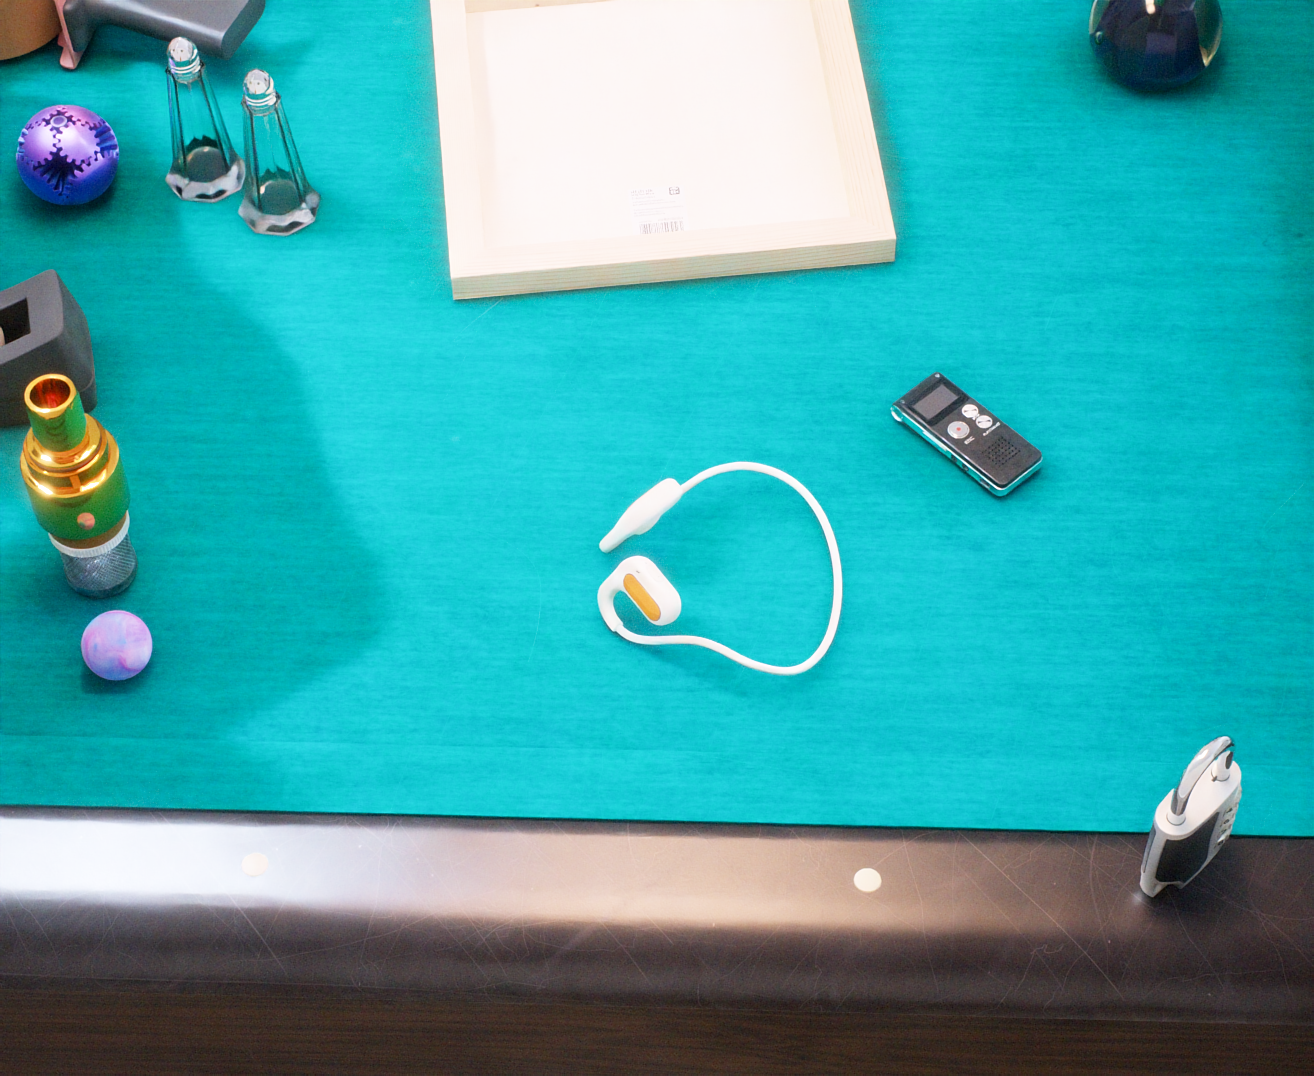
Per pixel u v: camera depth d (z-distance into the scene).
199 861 1.359
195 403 1.583
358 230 1.659
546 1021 1.385
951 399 1.555
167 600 1.502
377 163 1.691
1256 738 1.434
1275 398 1.566
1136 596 1.488
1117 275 1.623
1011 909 1.333
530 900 1.342
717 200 1.662
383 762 1.390
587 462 1.551
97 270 1.645
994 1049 1.388
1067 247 1.637
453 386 1.586
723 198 1.663
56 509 1.431
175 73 1.613
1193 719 1.441
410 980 1.335
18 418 1.571
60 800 1.381
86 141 1.638
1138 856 1.348
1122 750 1.431
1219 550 1.505
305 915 1.342
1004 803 1.367
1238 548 1.505
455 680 1.467
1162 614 1.481
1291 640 1.469
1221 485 1.531
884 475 1.541
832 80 1.697
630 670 1.468
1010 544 1.511
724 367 1.589
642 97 1.715
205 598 1.502
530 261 1.615
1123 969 1.320
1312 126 1.691
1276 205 1.653
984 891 1.339
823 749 1.436
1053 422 1.560
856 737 1.440
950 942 1.326
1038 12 1.755
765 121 1.700
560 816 1.369
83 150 1.637
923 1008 1.328
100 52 1.754
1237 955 1.319
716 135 1.694
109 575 1.490
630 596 1.460
